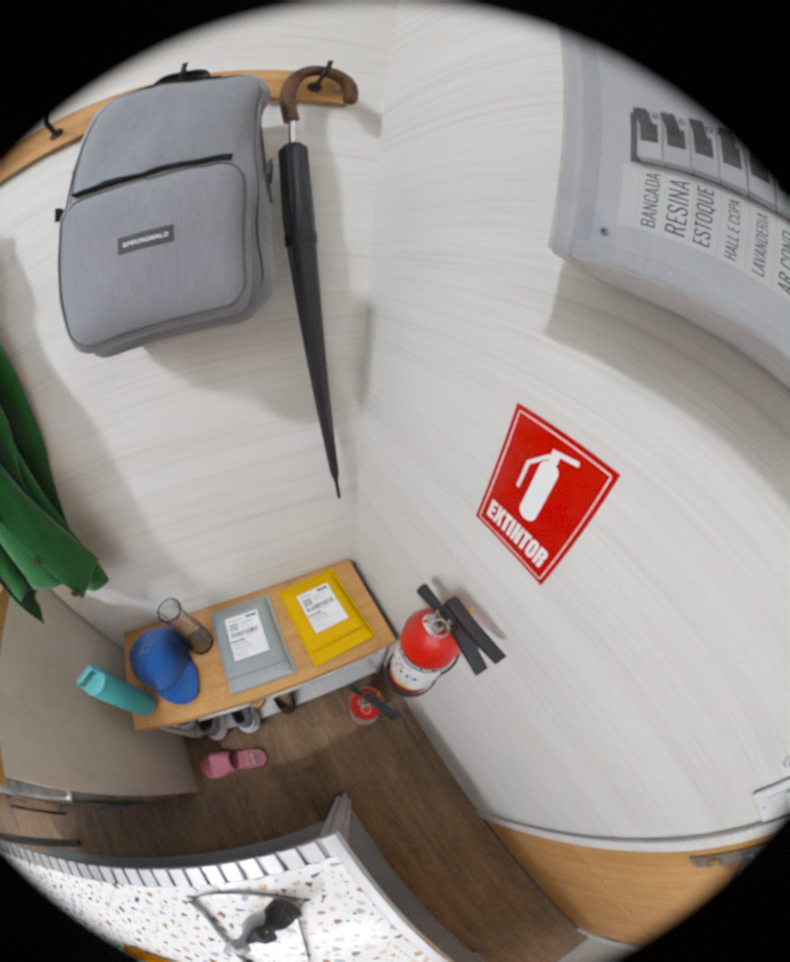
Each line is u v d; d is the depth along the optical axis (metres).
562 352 0.223
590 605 0.267
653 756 0.178
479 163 0.178
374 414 0.594
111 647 0.651
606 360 0.188
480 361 0.316
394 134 0.228
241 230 0.187
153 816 0.512
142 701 0.507
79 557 0.374
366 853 0.477
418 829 0.661
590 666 0.274
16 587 0.248
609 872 0.168
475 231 0.238
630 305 0.148
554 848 0.338
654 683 0.194
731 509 0.122
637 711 0.210
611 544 0.233
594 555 0.253
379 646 0.779
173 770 0.604
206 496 0.584
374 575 0.893
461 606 0.395
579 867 0.249
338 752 0.874
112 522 0.487
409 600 0.709
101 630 0.628
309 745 0.882
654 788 0.162
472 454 0.381
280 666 0.691
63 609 0.481
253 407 0.518
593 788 0.261
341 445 0.682
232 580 0.789
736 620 0.117
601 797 0.243
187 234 0.159
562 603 0.303
